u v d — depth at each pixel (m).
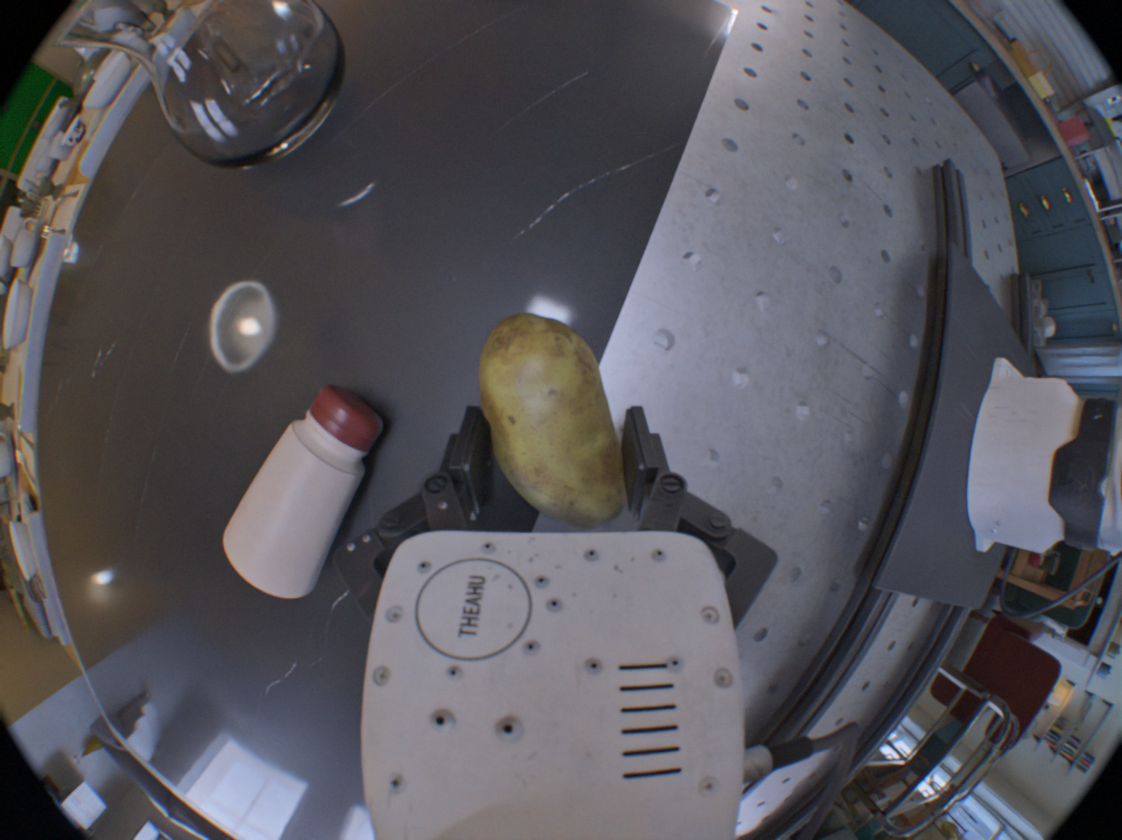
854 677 0.237
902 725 0.693
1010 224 0.236
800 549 0.220
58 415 0.157
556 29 0.186
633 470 0.150
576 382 0.156
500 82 0.187
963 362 0.188
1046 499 0.113
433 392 0.196
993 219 0.231
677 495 0.129
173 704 0.186
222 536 0.188
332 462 0.155
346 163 0.183
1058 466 0.103
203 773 0.191
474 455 0.149
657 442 0.159
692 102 0.196
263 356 0.186
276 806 0.201
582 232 0.197
